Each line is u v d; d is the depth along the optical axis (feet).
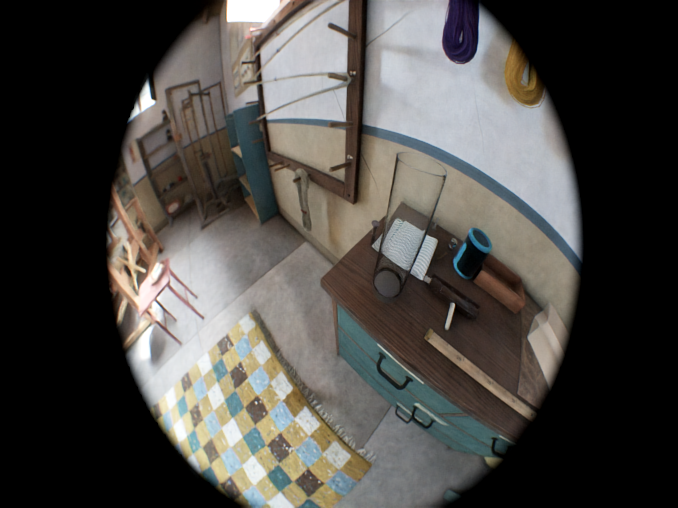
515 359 0.627
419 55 0.961
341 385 2.464
